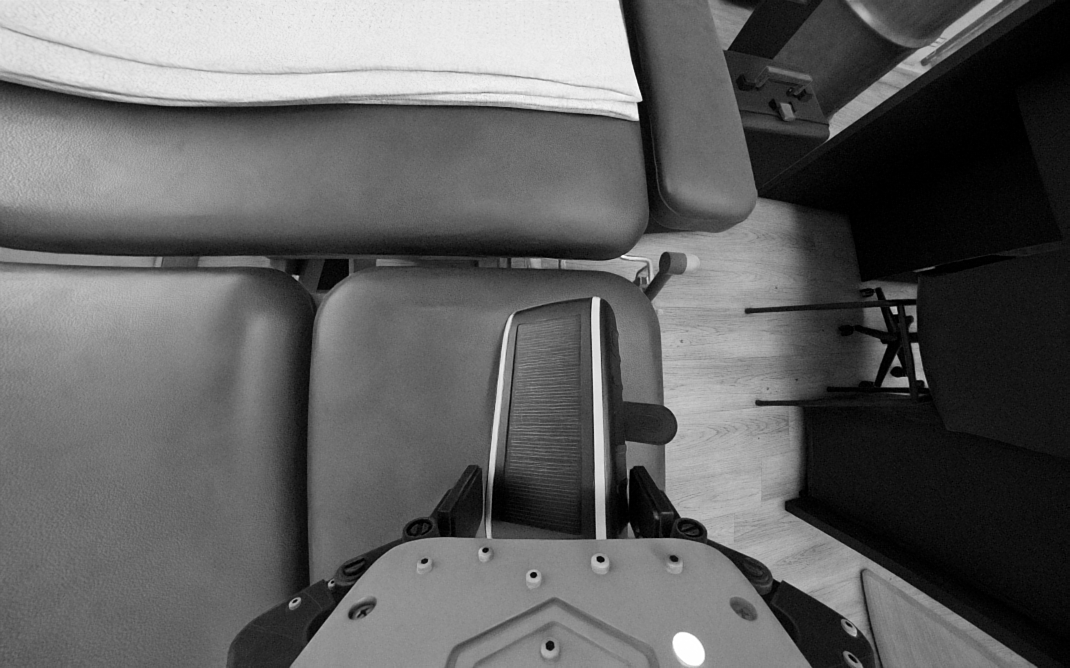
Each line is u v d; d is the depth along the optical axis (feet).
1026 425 1.307
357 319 0.680
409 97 0.734
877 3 1.943
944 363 1.586
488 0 0.780
